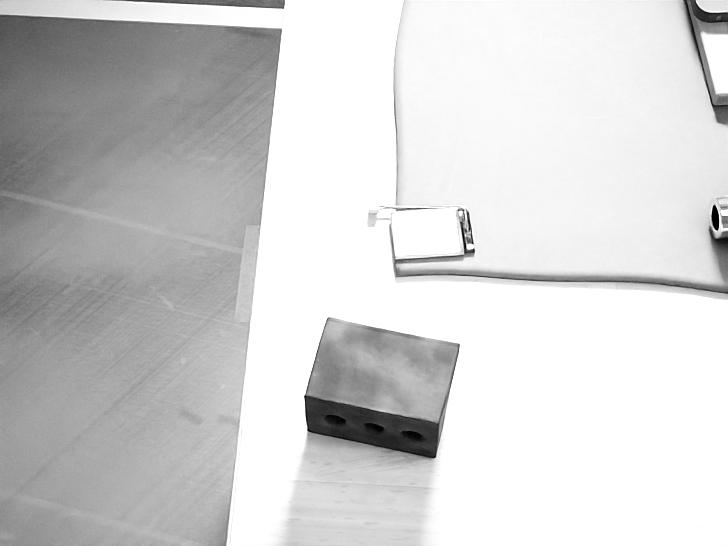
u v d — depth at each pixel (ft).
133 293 5.719
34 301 5.689
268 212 2.583
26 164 6.073
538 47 2.814
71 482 5.252
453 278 2.511
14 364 5.526
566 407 2.371
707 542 2.242
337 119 2.708
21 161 6.081
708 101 2.744
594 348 2.436
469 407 2.368
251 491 2.275
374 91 2.749
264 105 6.282
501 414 2.361
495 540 2.237
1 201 5.961
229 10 6.584
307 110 2.719
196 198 5.990
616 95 2.748
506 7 2.873
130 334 5.612
